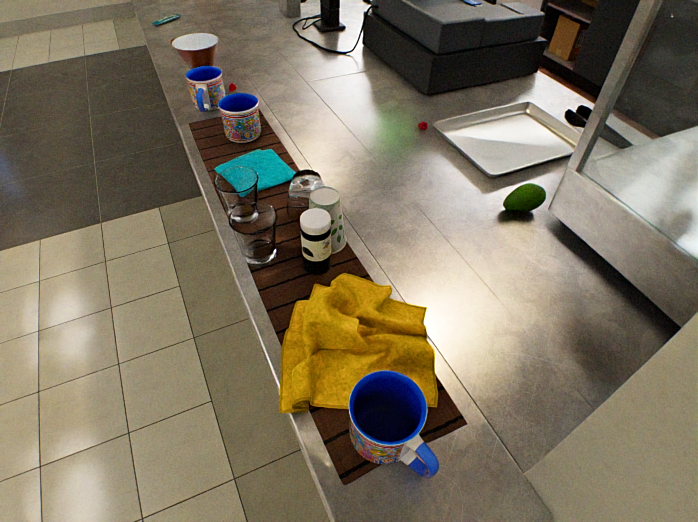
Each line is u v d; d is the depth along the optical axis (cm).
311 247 71.7
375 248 82.2
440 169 100.1
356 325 65.2
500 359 66.5
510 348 67.9
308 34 155.7
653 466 35.4
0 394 157.9
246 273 77.2
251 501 136.8
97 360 169.4
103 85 330.7
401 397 57.2
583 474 44.3
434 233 85.4
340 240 80.0
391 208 90.2
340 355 65.9
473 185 96.3
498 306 73.5
